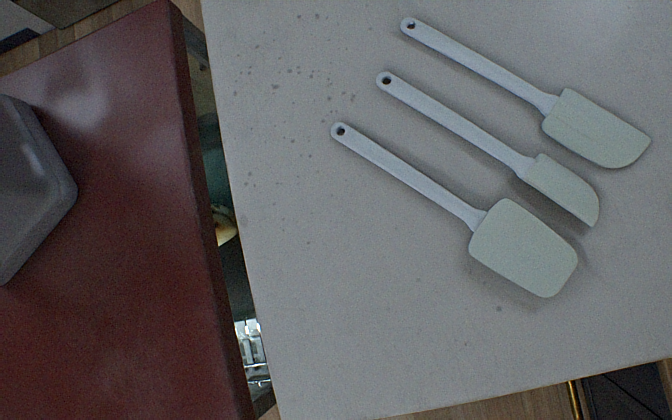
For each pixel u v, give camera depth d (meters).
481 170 0.357
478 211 0.345
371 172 0.380
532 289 0.324
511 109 0.356
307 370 0.377
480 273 0.350
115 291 0.436
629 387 1.068
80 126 0.470
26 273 0.471
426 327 0.356
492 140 0.348
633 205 0.325
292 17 0.414
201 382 0.402
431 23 0.379
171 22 0.458
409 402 0.353
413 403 0.353
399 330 0.361
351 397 0.366
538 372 0.331
